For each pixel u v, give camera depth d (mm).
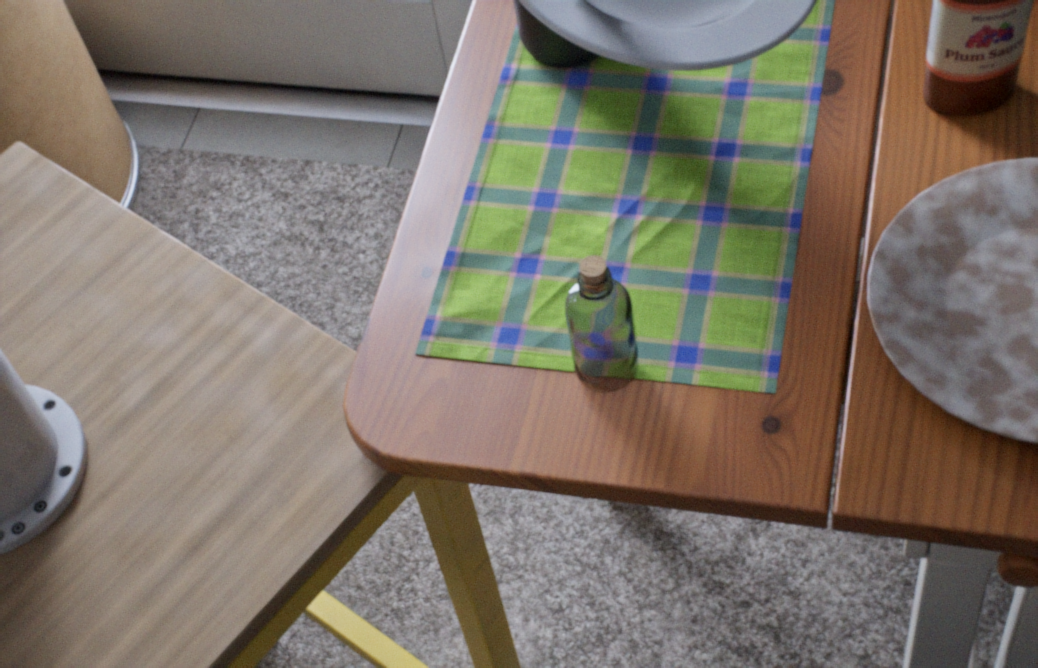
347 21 2061
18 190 1148
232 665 924
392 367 972
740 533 1705
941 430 897
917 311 932
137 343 1050
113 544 959
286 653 1686
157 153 2158
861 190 1008
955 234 964
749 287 973
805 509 878
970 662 1459
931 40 1000
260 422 1000
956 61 995
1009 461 880
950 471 881
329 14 2058
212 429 1001
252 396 1013
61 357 1051
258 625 924
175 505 970
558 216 1026
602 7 900
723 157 1039
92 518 972
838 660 1607
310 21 2076
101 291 1081
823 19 1103
